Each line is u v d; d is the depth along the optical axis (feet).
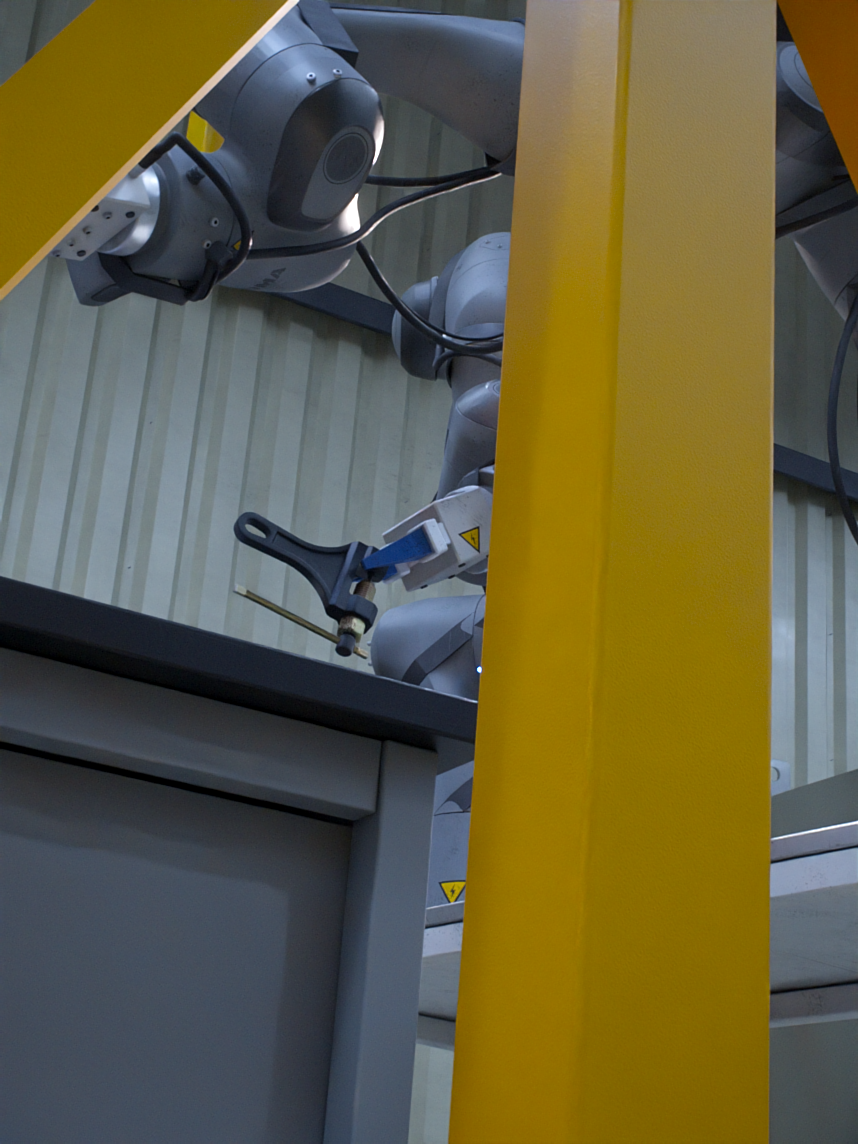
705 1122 1.803
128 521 21.022
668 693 1.938
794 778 24.763
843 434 27.003
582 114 2.236
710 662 1.979
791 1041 13.801
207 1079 3.853
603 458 1.997
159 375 21.798
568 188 2.218
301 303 22.530
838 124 2.607
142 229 4.103
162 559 20.956
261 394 22.422
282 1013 3.978
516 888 1.920
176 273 4.246
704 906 1.879
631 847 1.857
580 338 2.100
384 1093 3.880
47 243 1.810
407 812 4.107
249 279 4.384
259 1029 3.942
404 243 24.032
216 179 4.008
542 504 2.078
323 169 4.208
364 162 4.276
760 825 1.946
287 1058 3.953
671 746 1.920
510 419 2.194
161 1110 3.786
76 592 20.403
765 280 2.196
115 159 1.858
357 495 22.672
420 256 24.207
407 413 23.408
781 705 24.858
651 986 1.819
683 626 1.975
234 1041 3.906
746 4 2.327
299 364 22.663
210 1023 3.892
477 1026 1.916
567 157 2.241
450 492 4.923
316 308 22.610
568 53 2.311
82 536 20.669
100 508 20.764
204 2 1.971
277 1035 3.958
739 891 1.907
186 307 22.107
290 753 4.026
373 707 4.027
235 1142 3.842
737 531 2.054
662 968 1.832
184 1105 3.812
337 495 22.369
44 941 3.771
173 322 22.073
